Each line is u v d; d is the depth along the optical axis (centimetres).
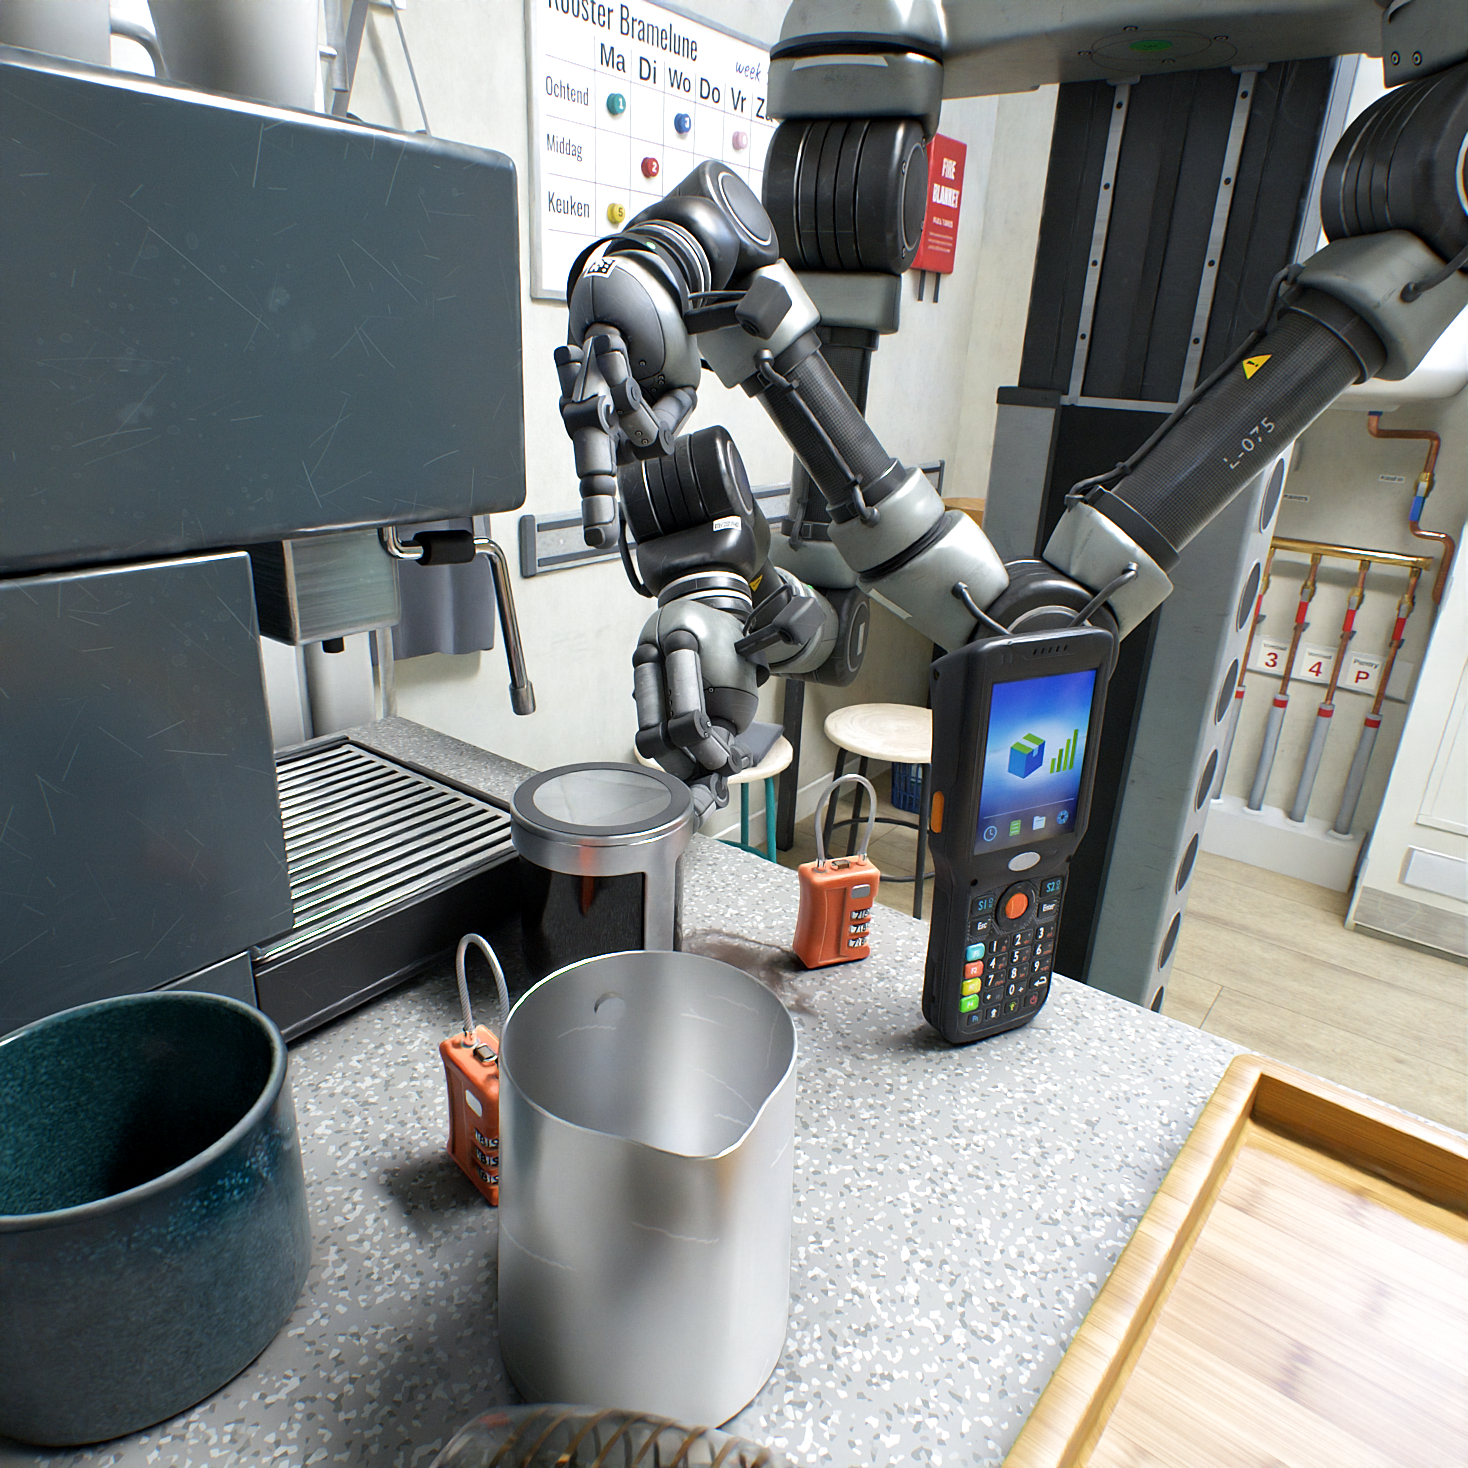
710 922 53.9
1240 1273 33.8
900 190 81.7
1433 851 219.1
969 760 39.9
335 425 36.9
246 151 32.3
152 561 33.3
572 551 182.1
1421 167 58.6
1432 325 62.4
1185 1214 33.5
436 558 43.9
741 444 215.0
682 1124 35.0
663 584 64.9
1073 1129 40.8
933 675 41.0
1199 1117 37.9
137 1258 26.2
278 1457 27.7
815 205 83.4
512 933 52.1
